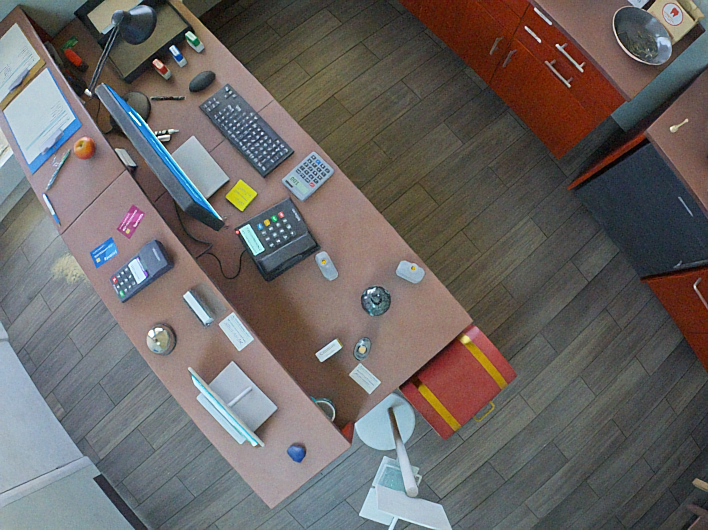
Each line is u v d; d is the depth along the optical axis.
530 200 2.437
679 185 1.618
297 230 1.636
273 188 1.676
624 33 1.558
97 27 1.710
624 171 1.882
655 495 2.338
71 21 1.727
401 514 1.012
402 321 1.649
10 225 2.428
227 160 1.682
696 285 1.853
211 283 1.345
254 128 1.672
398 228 2.425
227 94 1.681
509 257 2.418
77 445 2.350
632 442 2.359
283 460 1.315
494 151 2.452
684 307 2.126
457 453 2.358
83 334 2.388
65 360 2.379
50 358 2.379
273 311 1.650
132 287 1.309
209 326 1.337
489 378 1.761
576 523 2.331
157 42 1.712
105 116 1.695
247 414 1.314
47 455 2.059
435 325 1.648
